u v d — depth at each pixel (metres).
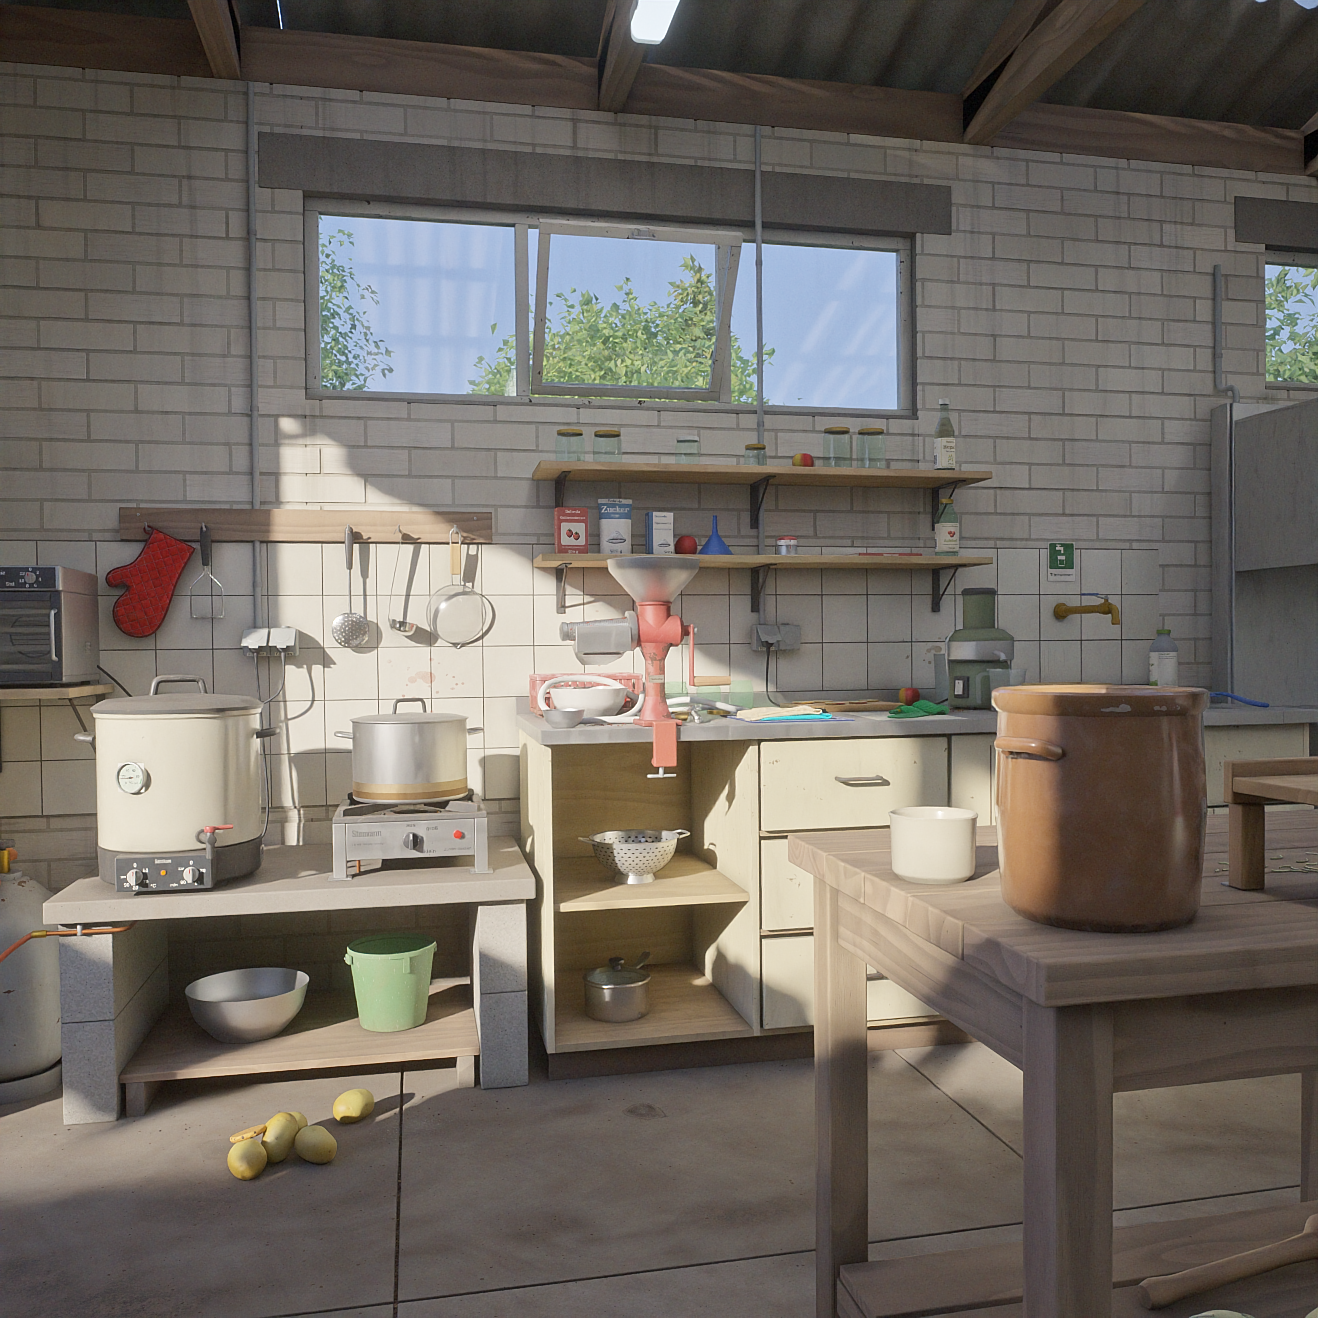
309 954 3.318
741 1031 2.875
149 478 3.207
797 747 2.872
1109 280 3.821
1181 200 3.878
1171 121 3.864
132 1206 2.206
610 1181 2.297
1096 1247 1.027
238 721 2.716
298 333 3.283
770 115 3.568
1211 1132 2.488
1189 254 3.883
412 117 3.340
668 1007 3.058
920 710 3.116
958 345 3.710
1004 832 1.142
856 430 3.644
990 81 3.523
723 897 2.880
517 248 3.452
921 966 1.320
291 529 3.264
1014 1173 2.310
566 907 2.797
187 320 3.221
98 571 3.173
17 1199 2.236
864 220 3.632
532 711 3.297
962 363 3.715
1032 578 3.770
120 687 3.103
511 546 3.411
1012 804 1.123
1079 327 3.801
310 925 3.317
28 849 3.155
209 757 2.652
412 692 3.358
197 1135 2.531
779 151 3.575
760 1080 2.826
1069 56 3.151
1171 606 3.892
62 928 2.577
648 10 2.752
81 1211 2.186
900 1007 2.942
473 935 3.069
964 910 1.175
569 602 3.450
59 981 2.795
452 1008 3.099
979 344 3.725
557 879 3.088
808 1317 1.821
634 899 2.834
